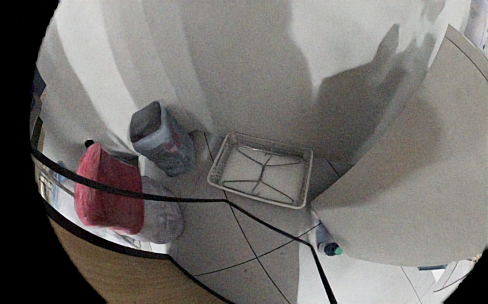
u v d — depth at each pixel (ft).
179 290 0.771
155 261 1.037
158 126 1.766
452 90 0.280
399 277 1.090
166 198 1.032
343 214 1.361
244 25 1.288
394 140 0.630
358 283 1.293
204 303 0.785
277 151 2.882
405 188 0.604
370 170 0.857
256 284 1.451
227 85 1.976
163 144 1.820
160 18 1.274
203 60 1.721
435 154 0.410
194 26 1.356
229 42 1.467
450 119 0.316
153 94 2.128
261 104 2.109
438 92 0.346
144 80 1.865
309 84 1.664
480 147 0.170
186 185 2.464
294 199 2.388
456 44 0.196
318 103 1.843
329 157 2.769
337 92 1.641
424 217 0.462
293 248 1.874
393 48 1.042
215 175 2.454
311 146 2.617
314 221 2.151
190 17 1.267
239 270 1.602
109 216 0.654
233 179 2.592
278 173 2.684
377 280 1.226
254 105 2.160
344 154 2.575
